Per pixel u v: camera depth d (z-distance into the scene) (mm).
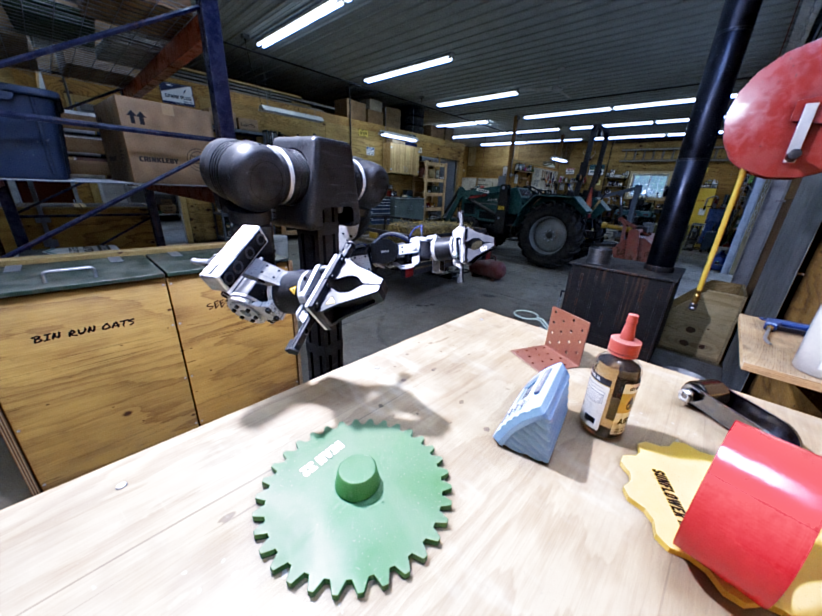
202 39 1569
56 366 1085
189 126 1706
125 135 1528
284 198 557
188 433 353
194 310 1341
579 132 11916
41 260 1257
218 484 296
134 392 1265
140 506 273
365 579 225
